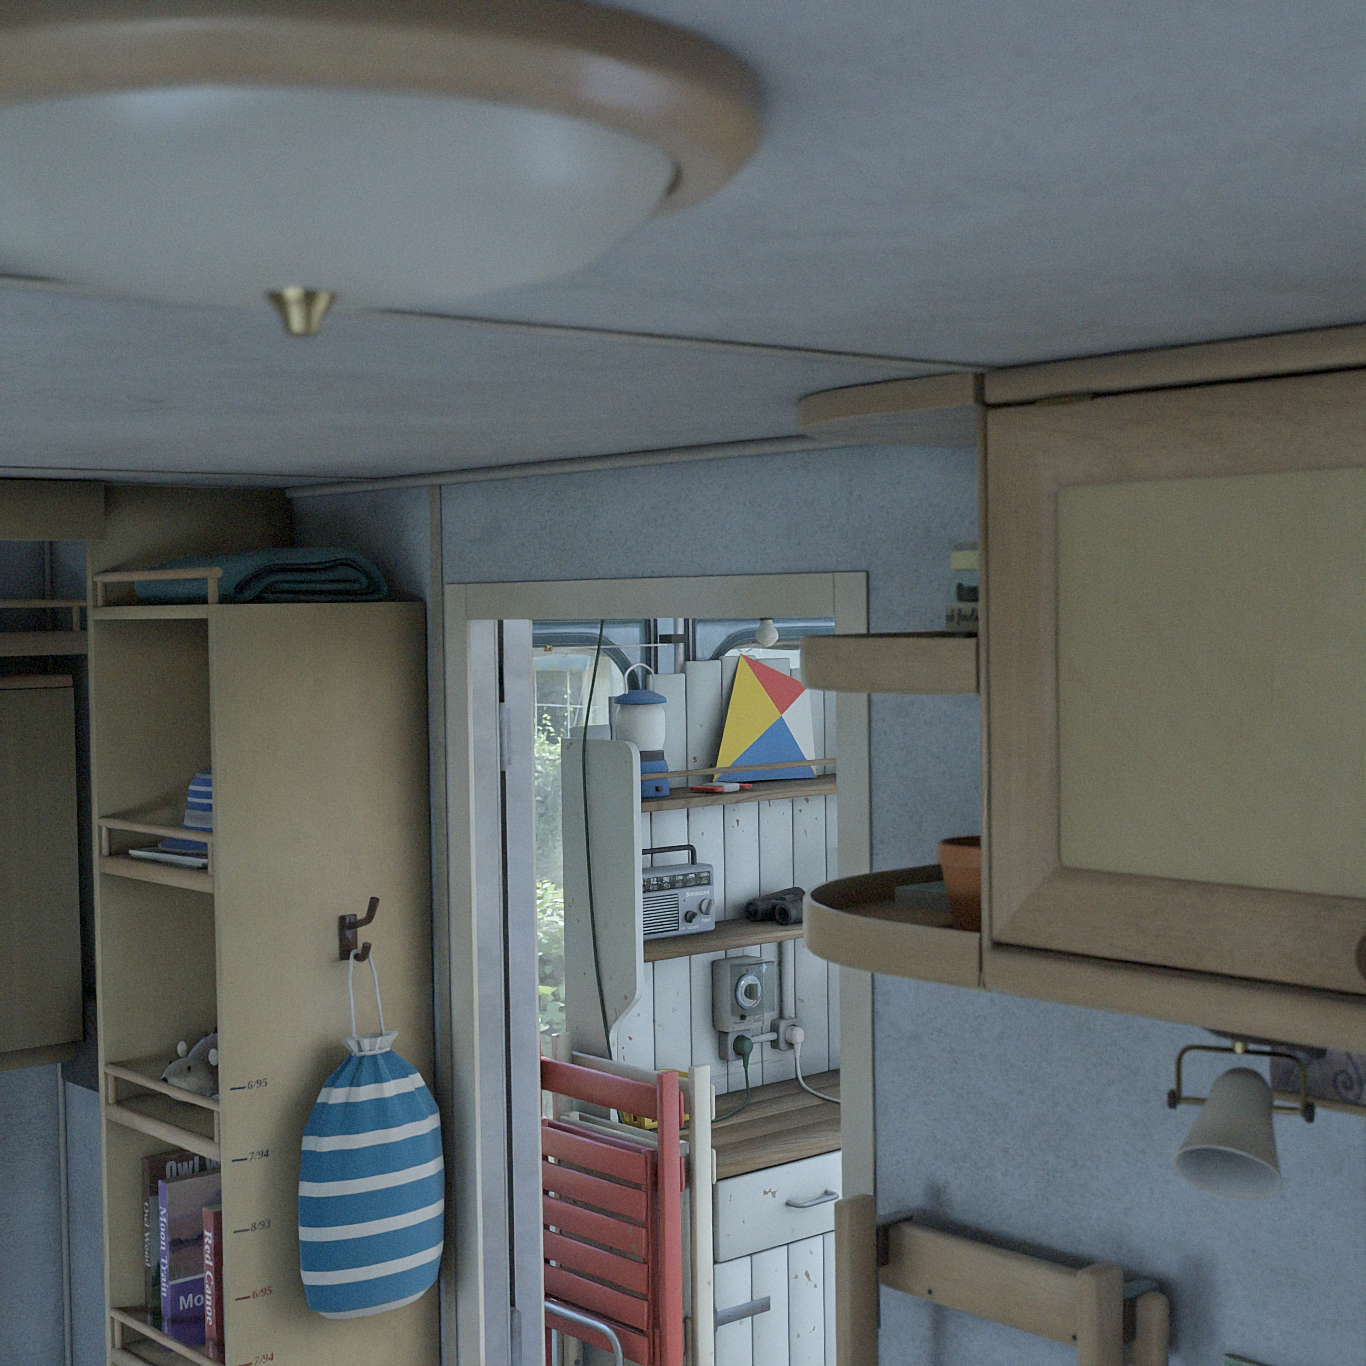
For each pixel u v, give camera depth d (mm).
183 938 2631
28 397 1546
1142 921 1361
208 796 2473
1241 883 1313
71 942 3121
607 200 629
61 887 3110
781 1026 4244
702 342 1267
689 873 3991
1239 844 1314
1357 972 1245
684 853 4107
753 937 3967
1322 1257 1613
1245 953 1303
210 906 2655
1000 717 1446
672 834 4086
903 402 1505
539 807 14426
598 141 603
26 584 3259
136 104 553
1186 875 1344
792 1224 3763
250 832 2351
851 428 1643
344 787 2429
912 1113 1933
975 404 1458
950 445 1837
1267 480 1290
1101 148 748
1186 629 1338
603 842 3835
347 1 525
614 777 3805
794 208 853
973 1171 1879
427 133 566
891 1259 1894
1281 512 1283
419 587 2511
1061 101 677
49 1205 3300
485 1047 2470
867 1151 1973
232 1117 2342
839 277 1036
